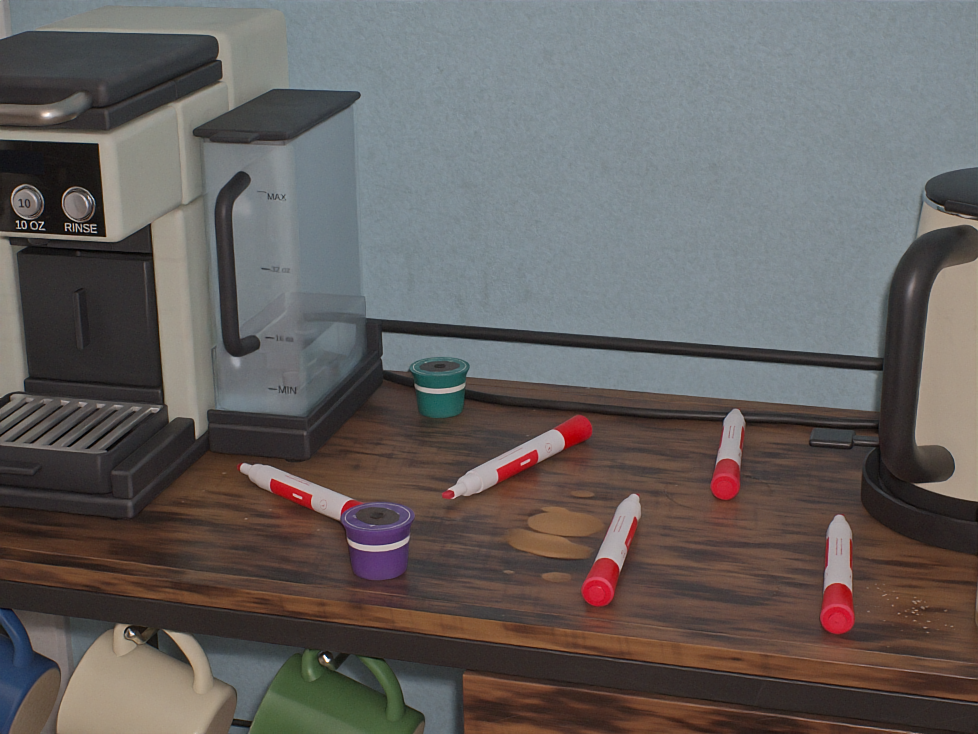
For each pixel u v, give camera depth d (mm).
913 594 1154
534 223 1530
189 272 1326
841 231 1458
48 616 1778
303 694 1221
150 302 1337
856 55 1413
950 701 1061
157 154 1263
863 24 1405
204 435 1376
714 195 1479
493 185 1530
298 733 1212
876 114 1423
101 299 1345
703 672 1100
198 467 1370
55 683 1334
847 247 1461
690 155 1475
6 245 1351
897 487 1247
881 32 1403
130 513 1264
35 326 1367
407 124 1536
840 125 1433
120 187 1214
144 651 1278
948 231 1153
